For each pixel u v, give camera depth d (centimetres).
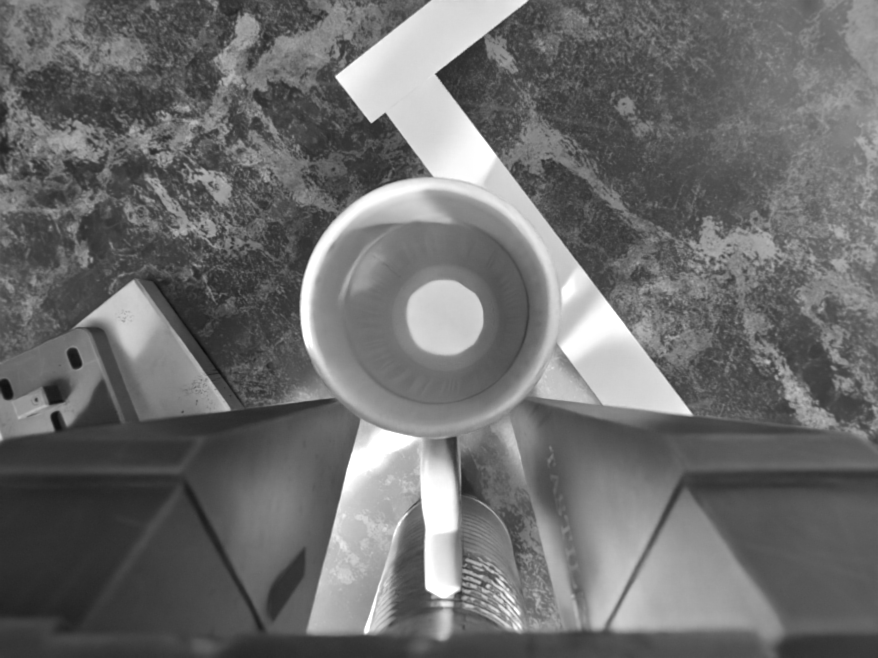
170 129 24.0
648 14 22.5
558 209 22.5
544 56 22.8
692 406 21.7
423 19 23.2
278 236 23.4
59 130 24.4
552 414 8.8
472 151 22.9
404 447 22.6
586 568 6.8
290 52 23.7
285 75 23.7
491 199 9.3
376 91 23.3
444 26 23.2
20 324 24.2
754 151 21.9
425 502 11.0
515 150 22.7
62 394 21.3
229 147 23.8
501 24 23.0
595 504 6.4
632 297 22.1
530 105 22.8
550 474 8.9
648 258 22.1
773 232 21.8
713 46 22.2
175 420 6.1
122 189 24.1
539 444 9.9
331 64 23.5
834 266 21.5
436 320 22.1
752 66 22.1
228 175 23.7
